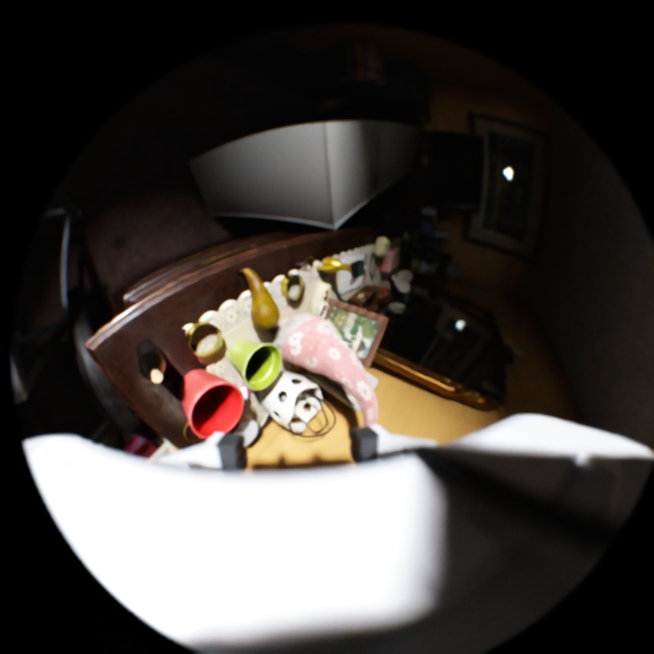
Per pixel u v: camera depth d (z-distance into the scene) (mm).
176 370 265
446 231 1490
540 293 1137
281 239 615
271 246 366
